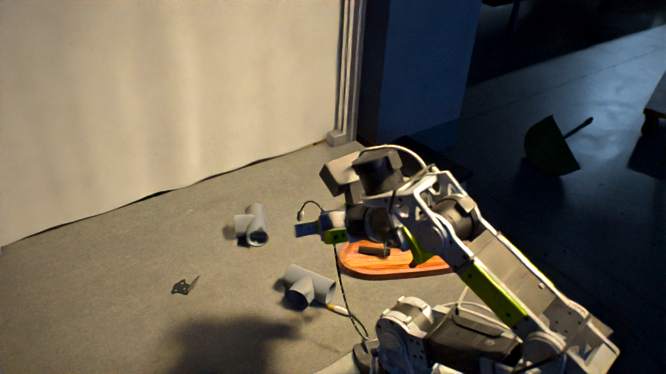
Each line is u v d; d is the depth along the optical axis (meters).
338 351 0.998
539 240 2.422
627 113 3.491
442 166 2.322
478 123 3.289
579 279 2.229
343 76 1.495
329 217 0.819
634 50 4.443
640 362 1.900
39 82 1.070
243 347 0.997
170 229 1.256
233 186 1.403
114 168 1.256
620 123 3.373
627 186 2.803
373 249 1.193
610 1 5.297
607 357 0.623
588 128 3.300
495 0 4.754
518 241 2.410
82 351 0.973
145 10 1.121
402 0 2.263
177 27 1.172
